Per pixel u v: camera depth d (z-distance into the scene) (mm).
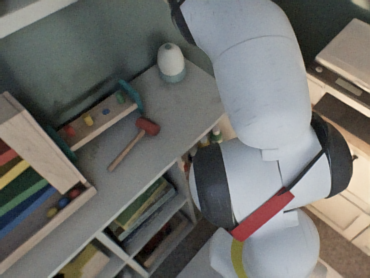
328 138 385
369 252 1459
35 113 925
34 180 753
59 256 792
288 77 342
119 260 1109
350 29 1154
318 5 1394
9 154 632
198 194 383
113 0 927
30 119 626
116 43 1023
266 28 356
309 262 400
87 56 961
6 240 796
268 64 340
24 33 778
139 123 997
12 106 610
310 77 1062
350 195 1265
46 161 718
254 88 336
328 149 391
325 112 1058
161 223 1191
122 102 998
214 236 656
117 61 1068
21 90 852
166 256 1450
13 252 756
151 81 1145
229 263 596
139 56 1138
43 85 897
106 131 1012
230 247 606
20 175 757
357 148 1051
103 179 917
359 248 1566
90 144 982
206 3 386
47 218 833
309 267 403
